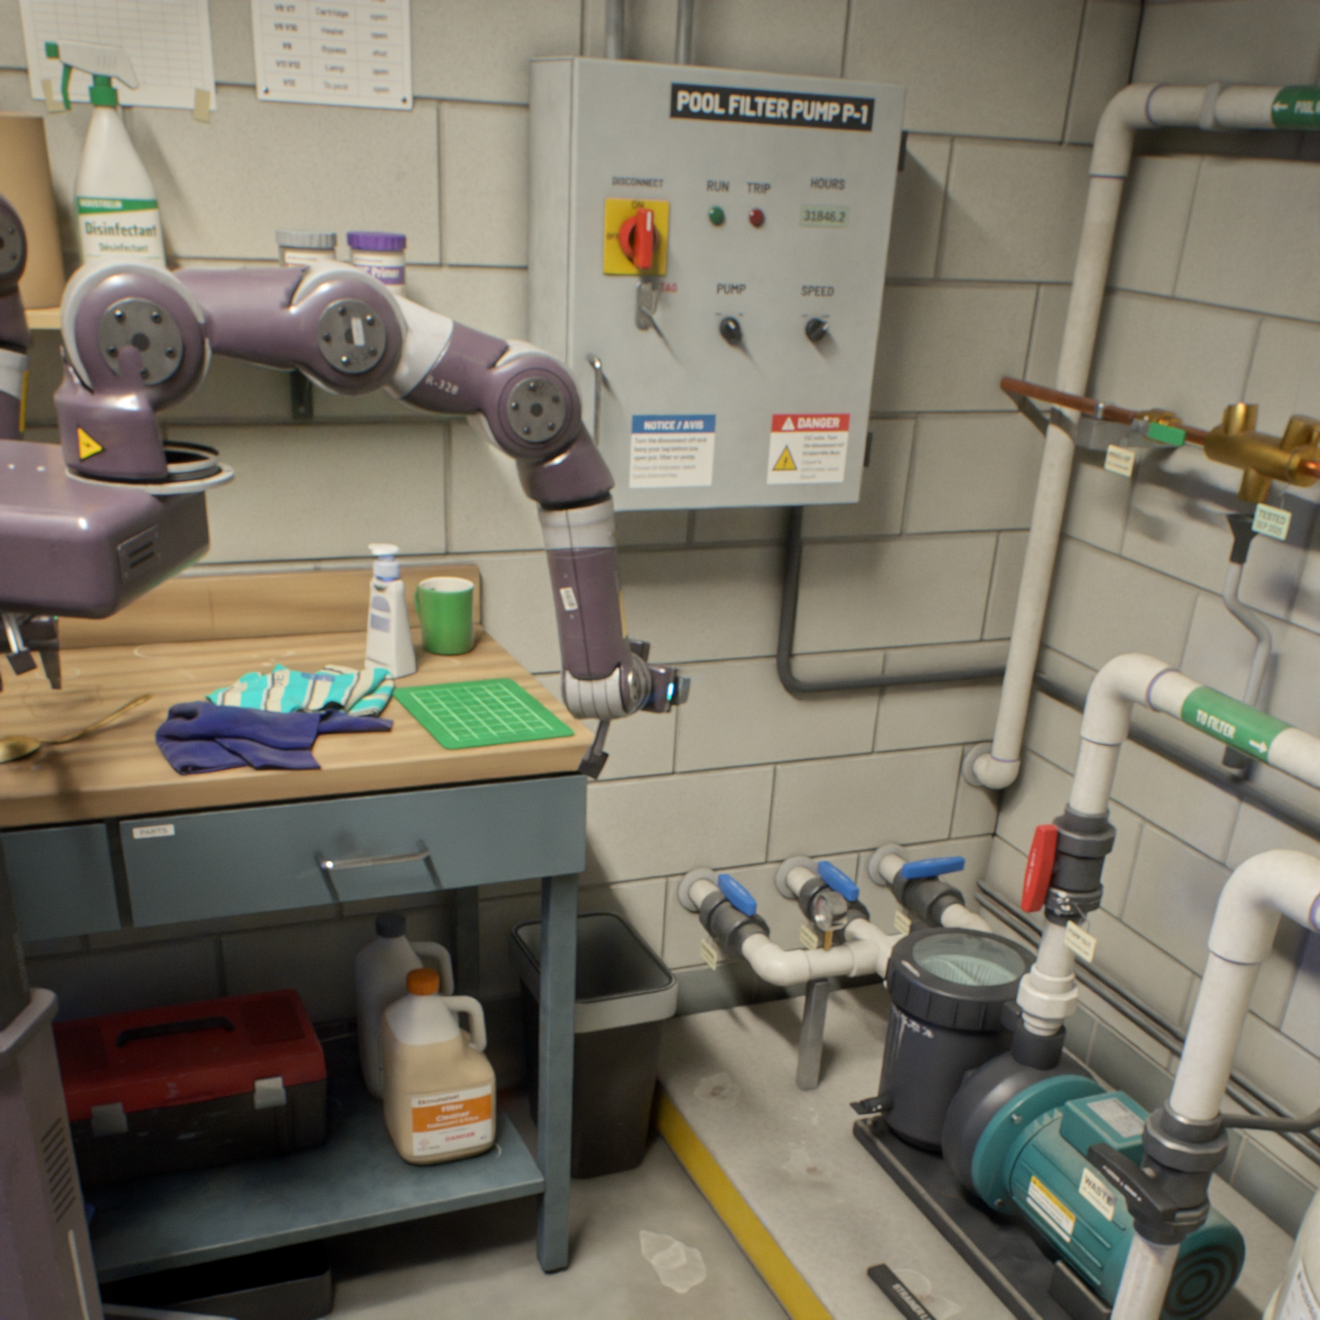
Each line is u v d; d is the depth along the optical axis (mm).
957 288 2424
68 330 1130
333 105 1963
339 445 2171
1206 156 2251
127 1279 2325
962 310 2445
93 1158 2184
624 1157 2625
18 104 1834
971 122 2301
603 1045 2468
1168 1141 1616
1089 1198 1772
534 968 2486
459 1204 2249
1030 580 2655
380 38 1945
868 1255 2296
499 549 2338
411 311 1225
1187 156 2285
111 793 1726
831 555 2569
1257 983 2415
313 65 1931
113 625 2147
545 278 2093
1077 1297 2121
